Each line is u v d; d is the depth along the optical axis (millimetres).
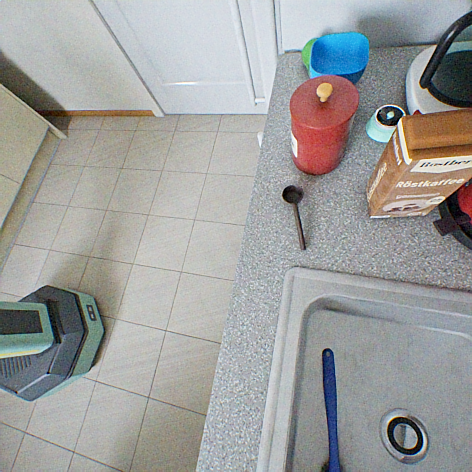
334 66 490
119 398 1321
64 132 2052
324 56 493
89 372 1395
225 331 433
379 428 485
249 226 484
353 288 412
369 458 475
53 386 1222
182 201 1620
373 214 425
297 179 495
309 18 542
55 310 1263
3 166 1633
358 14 519
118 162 1832
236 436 383
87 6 1224
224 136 1714
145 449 1222
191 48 1353
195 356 1309
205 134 1752
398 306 394
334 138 392
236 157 1641
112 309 1485
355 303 443
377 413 494
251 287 447
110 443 1262
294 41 592
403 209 405
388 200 377
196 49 1354
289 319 416
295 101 389
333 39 469
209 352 1302
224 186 1592
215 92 1600
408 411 484
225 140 1701
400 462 465
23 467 1309
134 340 1400
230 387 405
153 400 1284
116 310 1478
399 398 494
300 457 496
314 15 535
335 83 384
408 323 527
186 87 1605
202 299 1395
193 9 1170
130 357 1375
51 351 1199
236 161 1632
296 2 519
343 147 433
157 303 1440
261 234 474
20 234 1806
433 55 375
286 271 444
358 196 460
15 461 1326
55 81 1764
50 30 1399
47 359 1190
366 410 498
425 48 529
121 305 1480
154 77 1576
